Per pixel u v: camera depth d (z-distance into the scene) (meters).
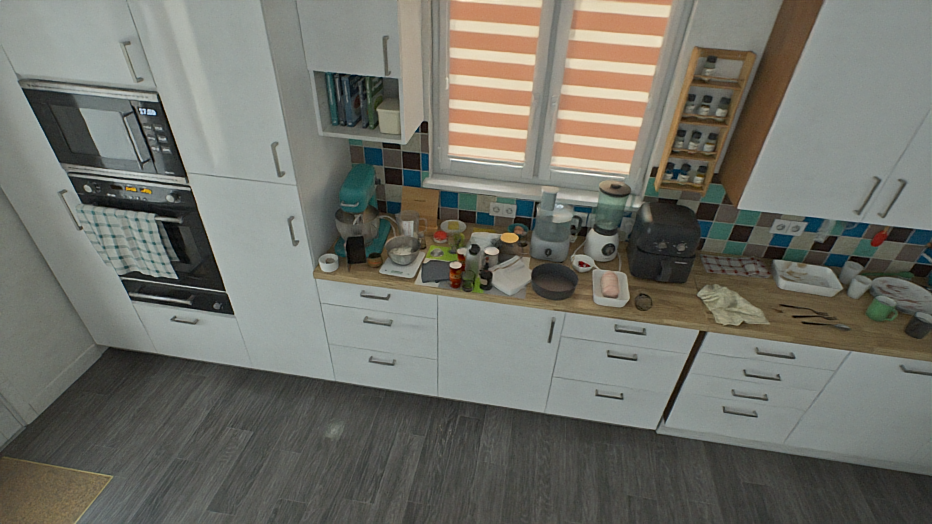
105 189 2.225
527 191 2.534
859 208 2.011
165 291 2.577
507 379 2.591
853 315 2.252
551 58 2.219
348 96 2.159
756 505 2.449
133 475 2.419
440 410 2.815
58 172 2.209
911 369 2.155
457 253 2.296
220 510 2.303
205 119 1.939
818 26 1.659
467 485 2.460
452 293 2.263
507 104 2.330
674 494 2.475
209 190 2.144
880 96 1.756
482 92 2.314
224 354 2.827
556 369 2.490
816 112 1.819
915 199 1.956
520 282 2.300
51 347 2.697
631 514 2.382
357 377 2.771
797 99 1.803
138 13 1.728
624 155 2.393
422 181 2.627
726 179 2.245
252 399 2.813
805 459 2.672
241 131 1.947
